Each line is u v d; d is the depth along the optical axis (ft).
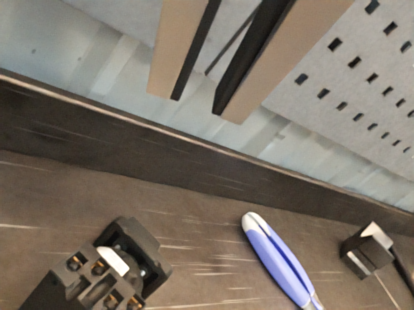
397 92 1.262
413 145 1.612
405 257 2.337
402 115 1.388
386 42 1.053
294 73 1.013
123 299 0.621
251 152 1.507
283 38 0.179
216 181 1.275
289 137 1.592
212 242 1.139
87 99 0.868
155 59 0.205
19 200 0.799
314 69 1.030
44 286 0.591
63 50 0.945
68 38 0.927
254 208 1.471
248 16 0.826
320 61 1.015
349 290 1.521
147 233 0.837
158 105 1.192
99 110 0.875
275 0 0.171
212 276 1.033
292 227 1.578
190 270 0.992
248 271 1.159
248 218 1.273
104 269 0.647
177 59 0.202
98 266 0.650
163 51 0.199
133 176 1.096
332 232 1.832
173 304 0.877
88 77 0.982
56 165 0.938
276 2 0.171
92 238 0.855
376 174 2.163
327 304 1.333
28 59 0.931
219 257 1.111
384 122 1.380
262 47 0.192
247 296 1.073
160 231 1.020
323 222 1.846
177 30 0.185
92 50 0.963
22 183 0.834
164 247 0.987
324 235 1.742
